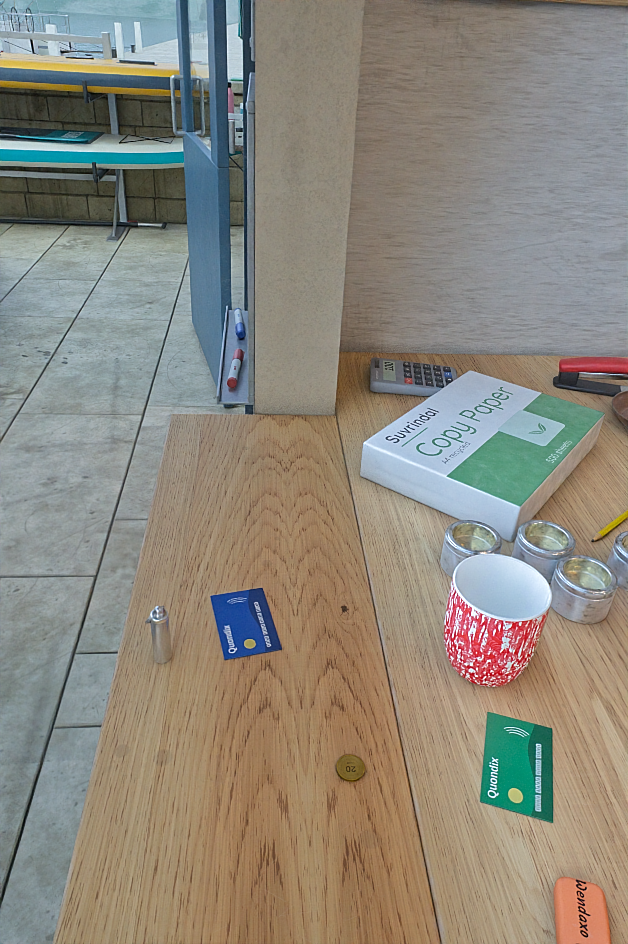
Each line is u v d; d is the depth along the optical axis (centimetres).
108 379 312.1
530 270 120.7
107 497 236.1
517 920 46.0
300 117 82.7
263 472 89.7
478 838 50.5
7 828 139.9
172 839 49.3
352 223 114.1
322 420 102.4
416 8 98.9
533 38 102.0
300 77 80.5
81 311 380.3
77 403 291.5
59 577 201.8
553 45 102.7
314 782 53.5
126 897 45.9
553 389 115.6
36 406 287.5
